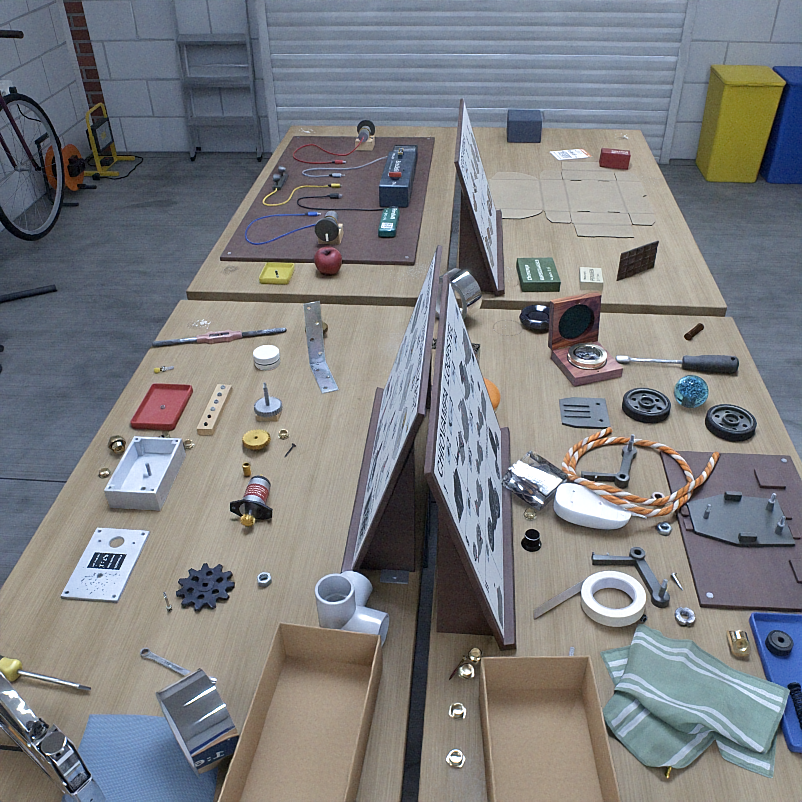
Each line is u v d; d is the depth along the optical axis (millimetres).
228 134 4768
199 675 857
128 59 4541
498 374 1485
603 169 2320
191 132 4656
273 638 935
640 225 2007
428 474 816
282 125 4626
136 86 4636
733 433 1303
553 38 4208
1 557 2188
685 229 1984
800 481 1221
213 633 1025
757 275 3430
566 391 1438
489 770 816
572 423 1354
